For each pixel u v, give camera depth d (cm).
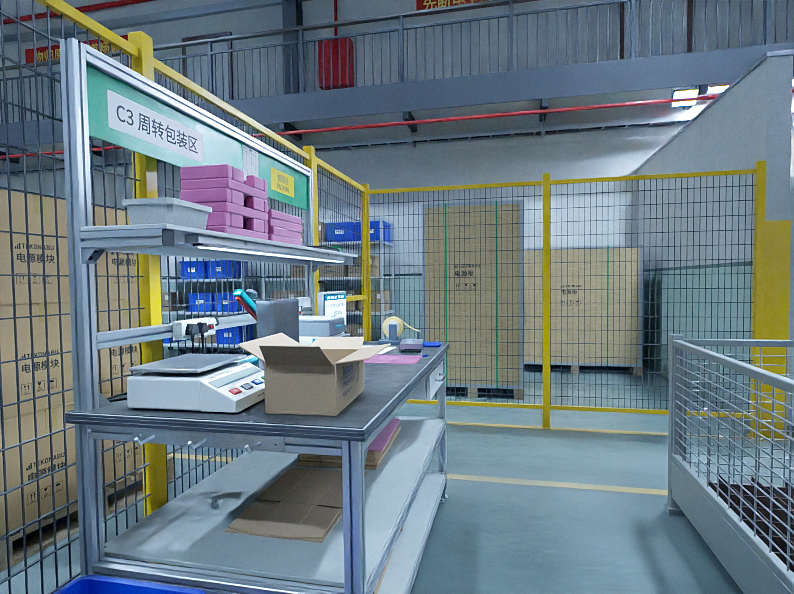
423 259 477.2
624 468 292.0
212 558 125.8
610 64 621.5
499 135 709.0
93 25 137.1
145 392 123.7
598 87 625.7
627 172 682.3
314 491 160.6
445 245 471.9
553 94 637.9
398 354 215.1
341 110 701.5
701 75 599.7
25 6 1052.7
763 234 335.7
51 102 125.6
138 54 153.8
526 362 598.9
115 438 122.5
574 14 813.8
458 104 665.1
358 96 695.1
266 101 726.1
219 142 183.8
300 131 720.2
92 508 125.6
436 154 739.2
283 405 119.5
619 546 207.0
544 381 371.7
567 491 261.3
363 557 111.9
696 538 212.6
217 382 123.9
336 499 154.6
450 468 295.3
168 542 133.8
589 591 177.4
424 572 190.2
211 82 759.3
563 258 584.5
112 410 125.1
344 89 699.2
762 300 337.5
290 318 165.4
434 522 229.5
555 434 357.7
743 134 369.4
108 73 132.2
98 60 127.8
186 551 129.2
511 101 649.8
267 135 236.6
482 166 725.1
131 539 135.7
